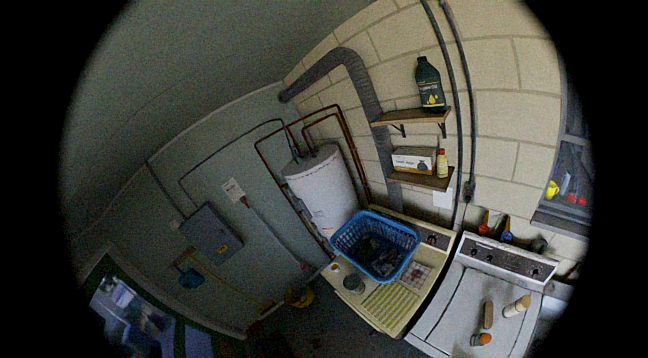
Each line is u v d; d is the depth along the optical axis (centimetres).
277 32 43.7
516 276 31.6
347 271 95.5
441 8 21.3
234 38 33.8
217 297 118.7
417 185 64.9
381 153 83.4
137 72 14.3
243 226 130.9
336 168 105.2
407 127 71.1
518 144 28.5
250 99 113.6
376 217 100.6
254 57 56.7
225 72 54.6
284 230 157.3
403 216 94.5
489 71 25.0
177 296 89.4
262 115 123.3
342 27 54.9
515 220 39.0
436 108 44.1
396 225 86.5
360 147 109.6
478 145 45.2
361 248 99.2
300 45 66.2
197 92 53.9
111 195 43.4
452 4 17.1
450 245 68.0
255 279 144.8
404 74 53.8
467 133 47.1
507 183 38.9
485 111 35.3
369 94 66.3
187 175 95.0
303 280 185.6
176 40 17.1
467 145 49.8
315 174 99.0
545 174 19.9
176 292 89.4
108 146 20.7
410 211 106.6
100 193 27.9
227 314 126.1
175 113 54.6
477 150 46.7
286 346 114.7
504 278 36.7
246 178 126.3
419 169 68.2
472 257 57.9
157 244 80.3
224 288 123.6
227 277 125.3
